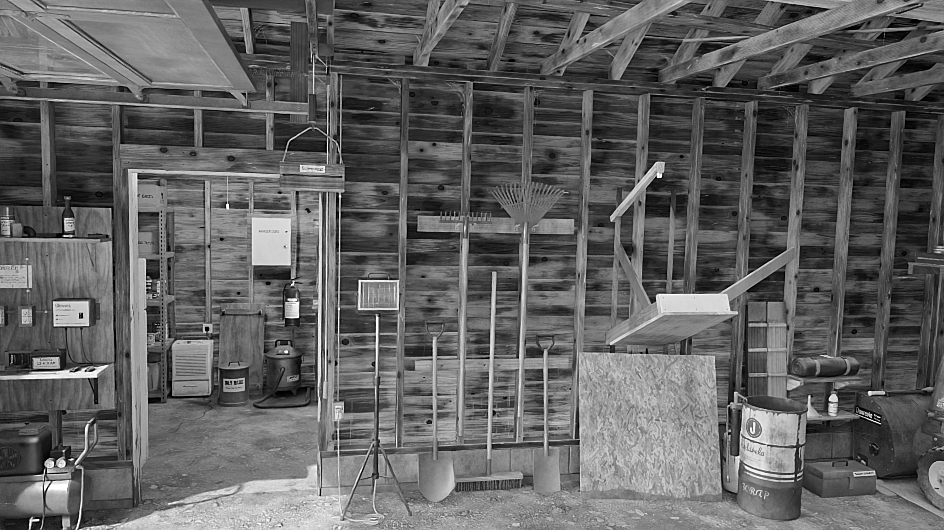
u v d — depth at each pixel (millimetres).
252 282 6781
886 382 5272
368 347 4408
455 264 4484
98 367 3846
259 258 6609
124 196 3945
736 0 4122
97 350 3969
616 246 4602
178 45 2428
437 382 4529
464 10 4016
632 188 4695
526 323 4522
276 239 6626
